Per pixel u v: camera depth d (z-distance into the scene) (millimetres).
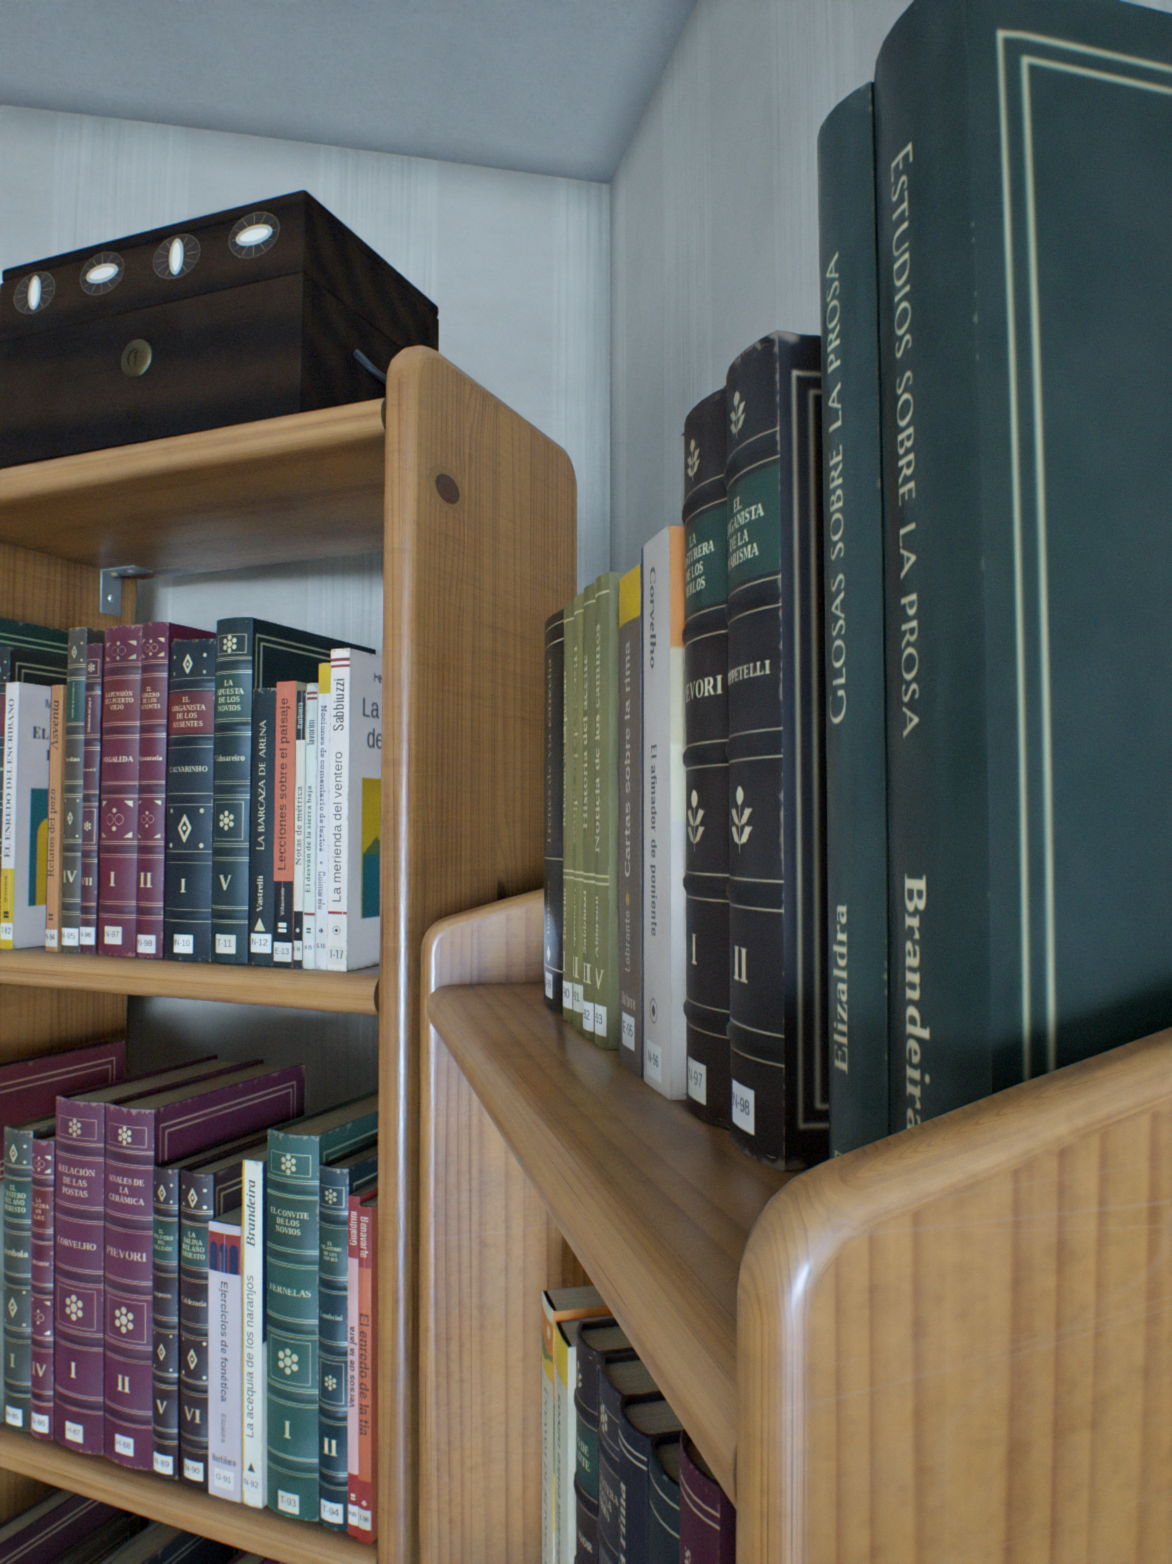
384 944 640
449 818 678
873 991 230
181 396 762
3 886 782
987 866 194
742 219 869
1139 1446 163
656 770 368
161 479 749
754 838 290
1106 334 206
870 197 236
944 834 202
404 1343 625
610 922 433
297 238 733
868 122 237
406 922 637
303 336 729
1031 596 199
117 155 1140
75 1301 739
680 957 354
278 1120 838
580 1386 466
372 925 694
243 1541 662
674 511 1028
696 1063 331
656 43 1036
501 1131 368
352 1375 654
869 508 234
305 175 1187
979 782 196
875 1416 153
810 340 290
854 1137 233
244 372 743
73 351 802
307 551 948
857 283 238
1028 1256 160
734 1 889
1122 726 202
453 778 683
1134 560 205
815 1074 281
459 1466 599
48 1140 758
